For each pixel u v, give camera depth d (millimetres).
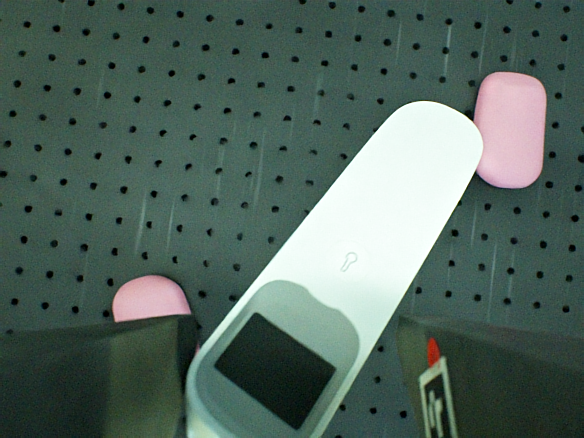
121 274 365
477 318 370
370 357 367
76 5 373
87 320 363
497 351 66
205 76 373
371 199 145
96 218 367
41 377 52
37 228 365
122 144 370
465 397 78
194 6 375
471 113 378
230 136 372
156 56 373
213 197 369
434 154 156
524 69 379
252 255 368
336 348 120
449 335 87
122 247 366
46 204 366
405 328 122
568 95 379
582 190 376
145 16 374
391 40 378
